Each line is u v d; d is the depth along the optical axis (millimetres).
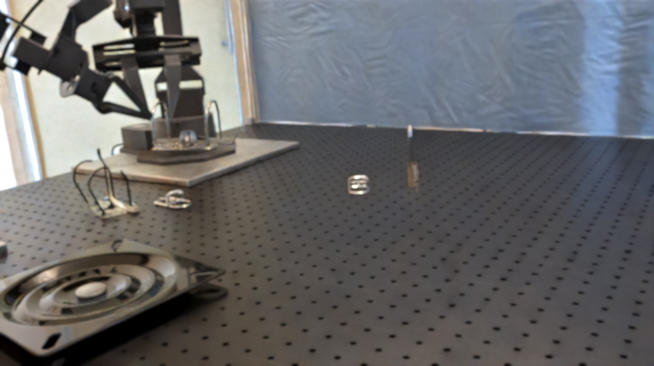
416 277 635
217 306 601
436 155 1179
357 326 542
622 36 1191
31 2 2003
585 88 1256
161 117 1252
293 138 1458
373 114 1552
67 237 843
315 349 509
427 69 1441
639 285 583
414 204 882
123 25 875
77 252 781
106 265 677
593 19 1215
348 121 1598
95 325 524
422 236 752
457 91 1407
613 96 1227
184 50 870
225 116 2832
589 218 774
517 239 721
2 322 542
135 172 1153
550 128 1320
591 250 674
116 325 556
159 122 1230
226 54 2801
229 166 1154
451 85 1411
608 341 490
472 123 1412
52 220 927
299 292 619
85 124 2213
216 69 2755
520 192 904
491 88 1364
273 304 597
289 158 1243
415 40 1430
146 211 940
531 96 1319
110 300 588
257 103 1725
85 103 2205
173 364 501
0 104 1988
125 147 1363
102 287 617
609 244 687
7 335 518
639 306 543
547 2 1255
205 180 1103
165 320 573
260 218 867
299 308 584
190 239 800
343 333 532
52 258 765
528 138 1275
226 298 617
